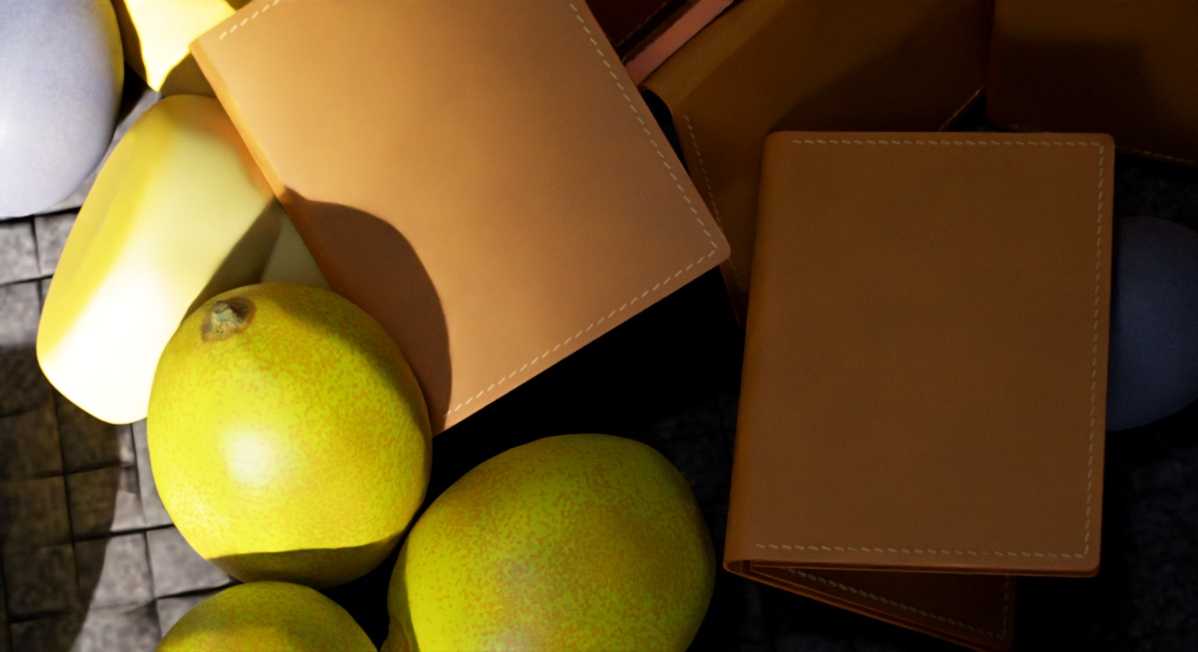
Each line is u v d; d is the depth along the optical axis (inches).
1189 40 29.30
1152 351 28.54
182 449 26.46
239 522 26.56
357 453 26.50
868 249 28.35
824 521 27.17
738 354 30.79
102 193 28.85
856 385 27.72
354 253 28.15
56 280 29.09
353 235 28.13
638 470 27.42
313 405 26.20
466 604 26.66
